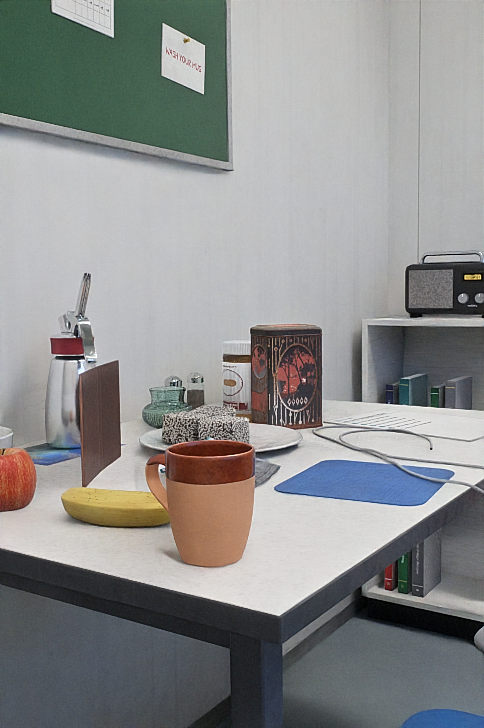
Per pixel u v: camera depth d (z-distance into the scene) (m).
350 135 2.309
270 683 0.701
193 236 1.709
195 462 0.713
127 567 0.737
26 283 1.333
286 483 1.038
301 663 2.152
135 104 1.519
